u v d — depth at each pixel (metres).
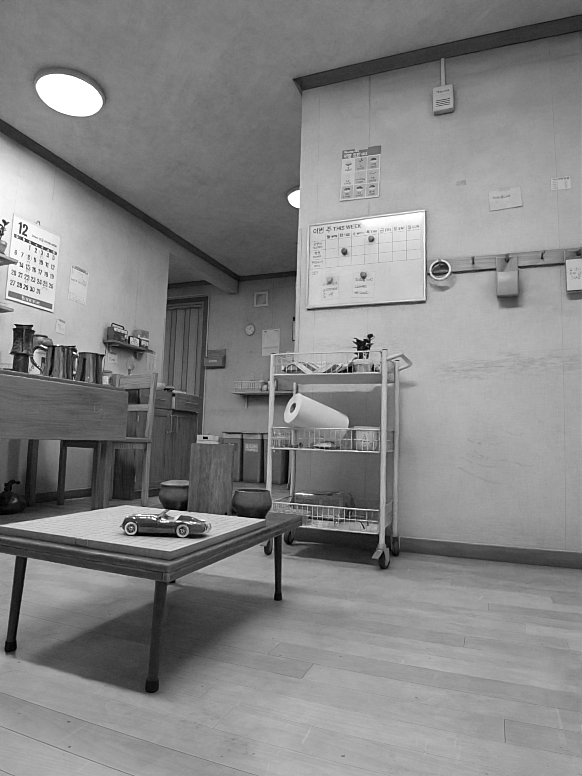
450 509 2.093
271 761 0.715
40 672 0.954
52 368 2.540
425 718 0.840
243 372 5.694
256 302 5.713
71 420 2.508
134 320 4.118
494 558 2.005
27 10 2.117
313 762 0.715
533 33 2.135
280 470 5.067
